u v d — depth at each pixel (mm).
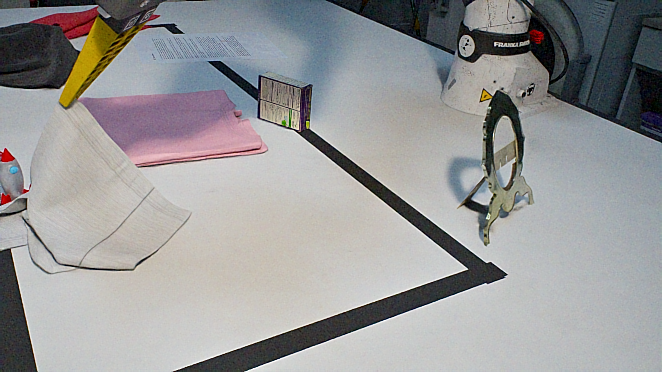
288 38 1409
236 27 1463
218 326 542
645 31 2052
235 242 660
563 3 2145
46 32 1093
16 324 526
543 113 1086
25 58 1061
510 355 536
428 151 906
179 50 1263
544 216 758
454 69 1075
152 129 880
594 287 634
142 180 683
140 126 886
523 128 1015
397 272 632
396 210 745
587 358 540
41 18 1328
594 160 920
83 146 621
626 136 1016
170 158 802
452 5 2481
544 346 549
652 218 774
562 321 582
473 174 849
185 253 635
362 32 1508
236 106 997
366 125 979
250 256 639
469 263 656
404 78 1208
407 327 558
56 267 592
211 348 517
